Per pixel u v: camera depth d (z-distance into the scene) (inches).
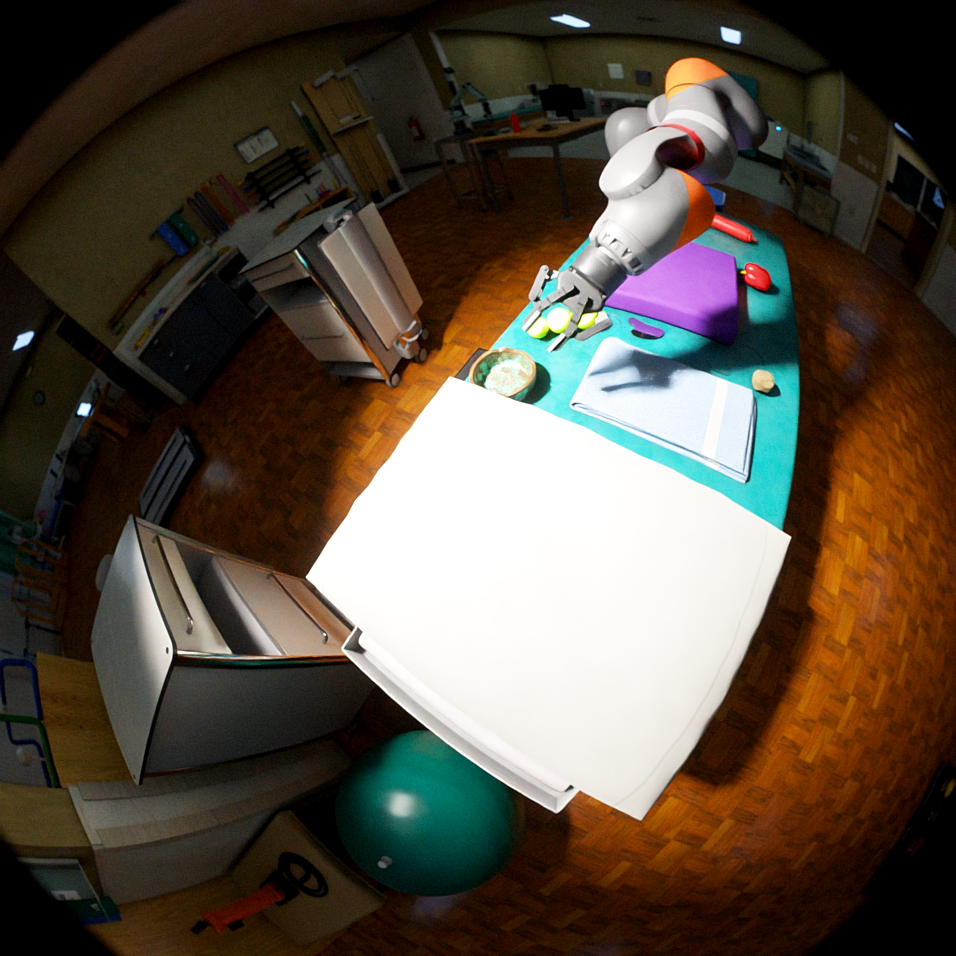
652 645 12.02
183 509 74.20
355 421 63.09
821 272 44.05
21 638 70.02
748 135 6.58
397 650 16.41
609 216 12.20
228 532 63.64
